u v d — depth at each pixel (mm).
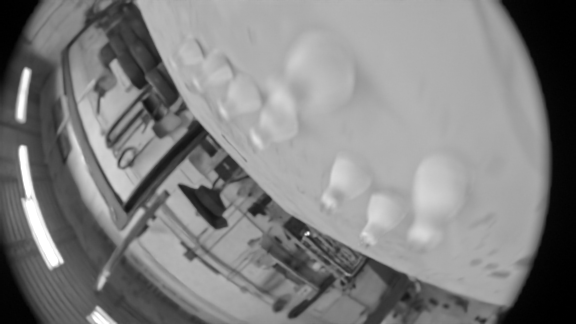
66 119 1546
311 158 234
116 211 1280
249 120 309
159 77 1620
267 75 159
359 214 242
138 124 2166
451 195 56
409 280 2121
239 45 147
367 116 106
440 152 68
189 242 2218
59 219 1233
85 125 1814
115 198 1297
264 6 86
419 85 57
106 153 1958
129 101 2117
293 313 2296
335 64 81
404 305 3390
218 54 186
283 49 115
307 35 89
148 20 256
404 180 114
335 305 2685
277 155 344
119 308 1325
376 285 3003
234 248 2375
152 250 2035
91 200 1774
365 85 88
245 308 2274
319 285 2532
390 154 111
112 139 1959
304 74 85
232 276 2309
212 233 2166
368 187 170
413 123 76
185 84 513
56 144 1463
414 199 115
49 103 1278
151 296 1867
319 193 321
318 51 81
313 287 2363
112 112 2025
